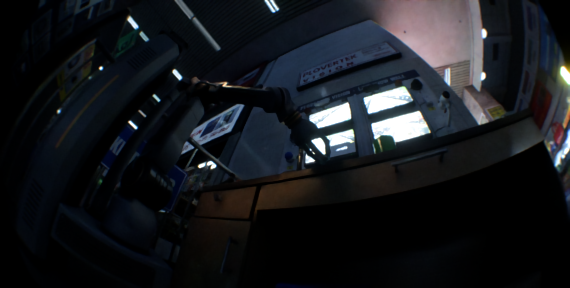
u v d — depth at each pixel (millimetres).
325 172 508
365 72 1771
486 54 4521
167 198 386
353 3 2799
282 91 520
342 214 465
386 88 1415
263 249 539
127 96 301
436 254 519
